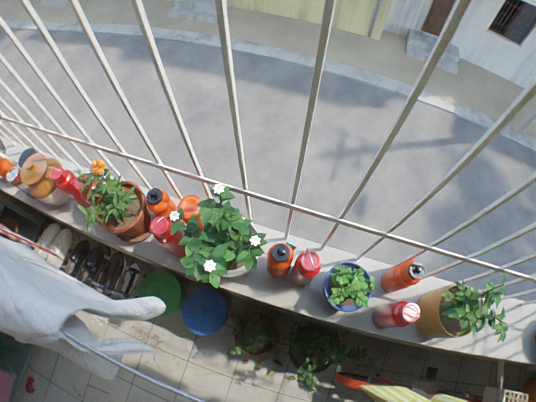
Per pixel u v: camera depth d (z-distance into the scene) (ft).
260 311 5.476
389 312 2.629
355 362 5.770
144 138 2.262
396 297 3.175
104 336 5.847
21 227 5.149
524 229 1.667
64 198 3.454
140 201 3.134
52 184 3.157
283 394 5.519
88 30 1.325
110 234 3.411
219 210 2.291
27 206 6.115
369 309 3.128
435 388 5.460
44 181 3.082
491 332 2.965
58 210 3.514
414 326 3.043
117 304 1.248
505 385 5.340
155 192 2.824
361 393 5.170
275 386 5.584
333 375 5.670
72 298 1.025
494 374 5.472
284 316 6.154
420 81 1.057
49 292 0.929
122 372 5.563
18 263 1.119
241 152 2.007
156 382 0.720
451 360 5.691
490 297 2.122
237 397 5.479
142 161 2.659
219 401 5.434
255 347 4.411
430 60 0.957
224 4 1.042
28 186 3.086
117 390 5.394
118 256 5.395
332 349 3.962
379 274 3.278
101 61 1.527
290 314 6.171
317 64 1.167
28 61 1.696
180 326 6.024
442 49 0.896
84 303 1.014
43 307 0.754
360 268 2.870
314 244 3.410
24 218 5.227
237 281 3.239
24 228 5.143
